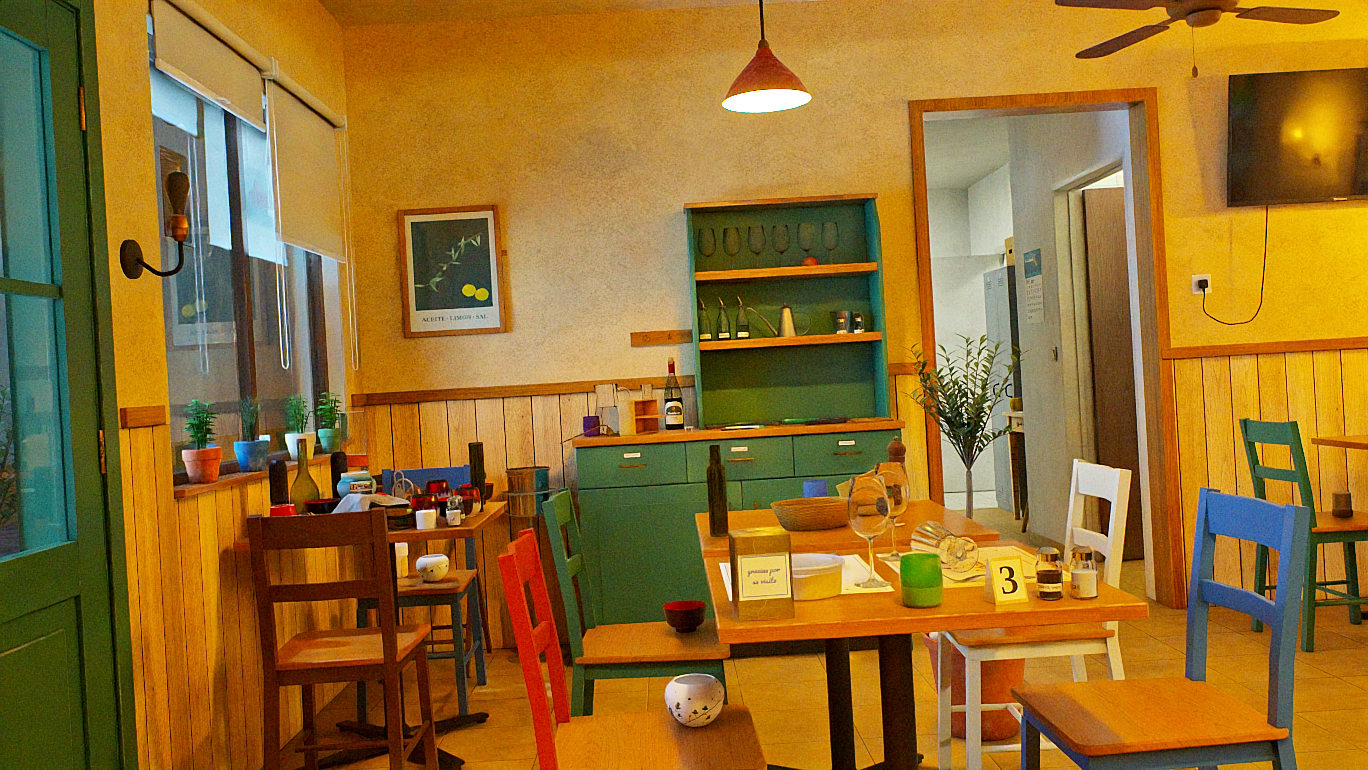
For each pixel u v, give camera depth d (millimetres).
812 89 4895
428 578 4021
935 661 3426
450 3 4663
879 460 4441
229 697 3265
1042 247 6348
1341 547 4922
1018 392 7992
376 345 4879
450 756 3406
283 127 3984
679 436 4421
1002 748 2788
